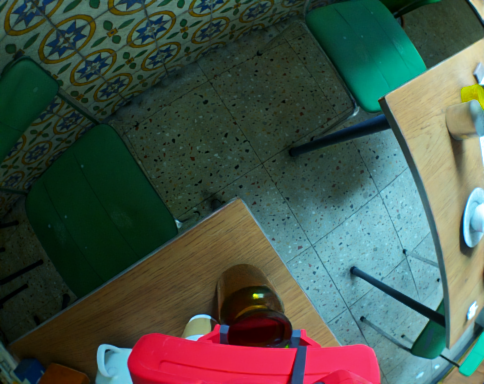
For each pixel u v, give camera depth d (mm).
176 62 987
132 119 1049
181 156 1075
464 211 409
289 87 1127
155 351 178
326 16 680
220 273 351
